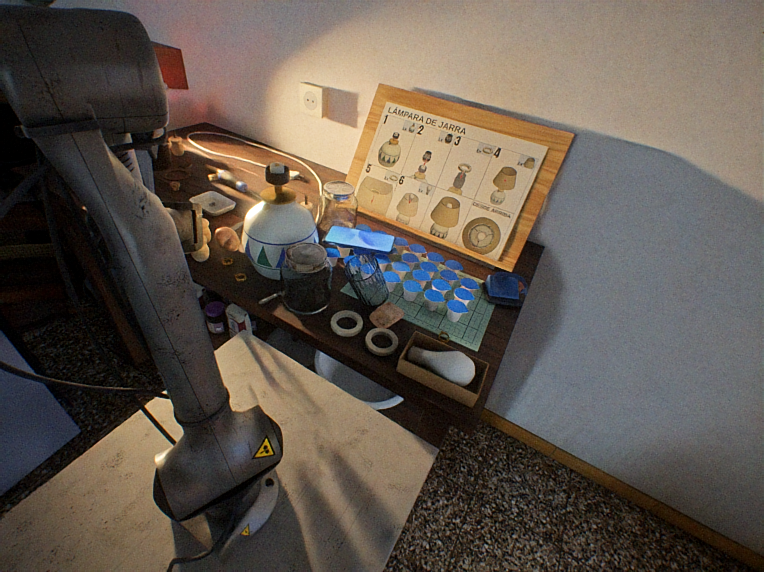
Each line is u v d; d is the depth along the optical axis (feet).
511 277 2.877
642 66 2.385
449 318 2.389
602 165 2.777
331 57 3.401
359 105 3.508
